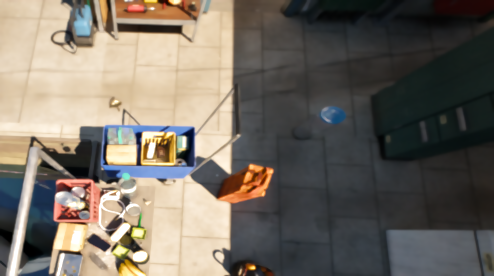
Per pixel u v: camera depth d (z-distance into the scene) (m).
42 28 2.051
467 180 1.737
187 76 1.939
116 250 0.860
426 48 1.962
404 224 1.680
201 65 1.958
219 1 2.083
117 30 2.037
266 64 1.952
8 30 2.052
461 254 1.271
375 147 1.797
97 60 1.980
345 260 1.637
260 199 1.729
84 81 1.942
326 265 1.632
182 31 2.026
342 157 1.784
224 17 2.049
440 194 1.719
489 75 1.229
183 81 1.930
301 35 2.003
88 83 1.938
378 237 1.665
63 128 1.862
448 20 2.013
